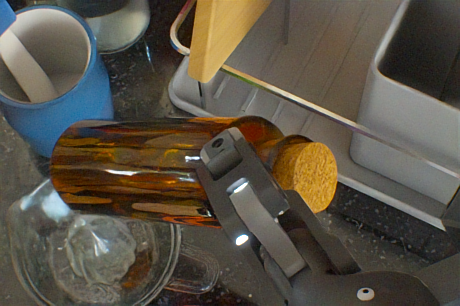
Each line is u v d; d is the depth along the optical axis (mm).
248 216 326
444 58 657
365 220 674
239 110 708
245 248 370
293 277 334
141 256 671
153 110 716
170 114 714
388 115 585
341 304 313
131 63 733
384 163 655
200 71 588
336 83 714
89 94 634
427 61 673
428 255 662
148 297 659
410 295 315
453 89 689
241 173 348
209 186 355
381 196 667
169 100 719
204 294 658
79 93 621
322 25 734
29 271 670
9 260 674
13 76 687
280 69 721
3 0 613
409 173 649
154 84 725
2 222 685
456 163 597
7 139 712
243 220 326
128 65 732
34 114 620
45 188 695
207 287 660
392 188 679
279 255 335
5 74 672
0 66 656
